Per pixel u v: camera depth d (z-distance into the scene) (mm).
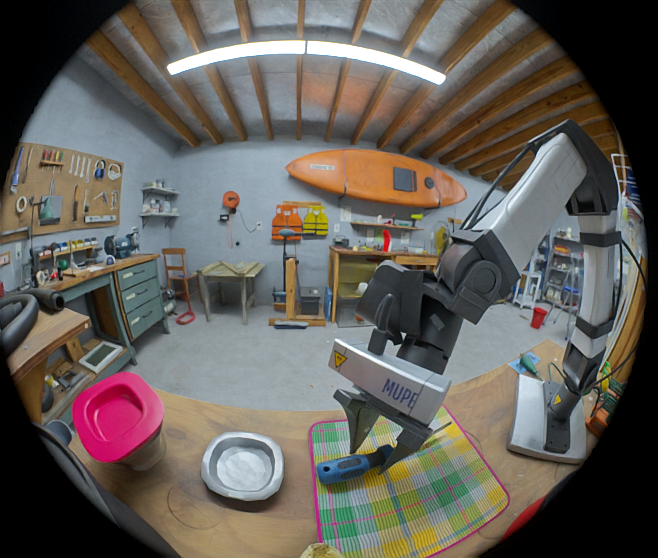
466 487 85
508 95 774
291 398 1167
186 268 2587
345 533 66
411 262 2256
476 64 677
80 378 467
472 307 136
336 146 2434
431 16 348
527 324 1885
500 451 113
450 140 1899
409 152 2655
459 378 1242
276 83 1402
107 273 894
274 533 63
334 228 2676
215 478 113
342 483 136
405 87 1328
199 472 119
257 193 2481
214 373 1298
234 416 228
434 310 177
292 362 1573
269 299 2808
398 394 98
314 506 105
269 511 92
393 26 613
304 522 83
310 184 2306
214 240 2552
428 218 2772
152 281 1454
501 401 206
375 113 1875
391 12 472
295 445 194
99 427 66
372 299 186
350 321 2403
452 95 1223
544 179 92
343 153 2238
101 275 829
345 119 2070
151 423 107
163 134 1784
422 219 2766
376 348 128
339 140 2542
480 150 2059
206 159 2284
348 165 2285
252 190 2464
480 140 1702
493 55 464
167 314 2116
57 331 96
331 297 2309
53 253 445
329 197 2584
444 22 396
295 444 196
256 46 755
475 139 1786
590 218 68
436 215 2773
